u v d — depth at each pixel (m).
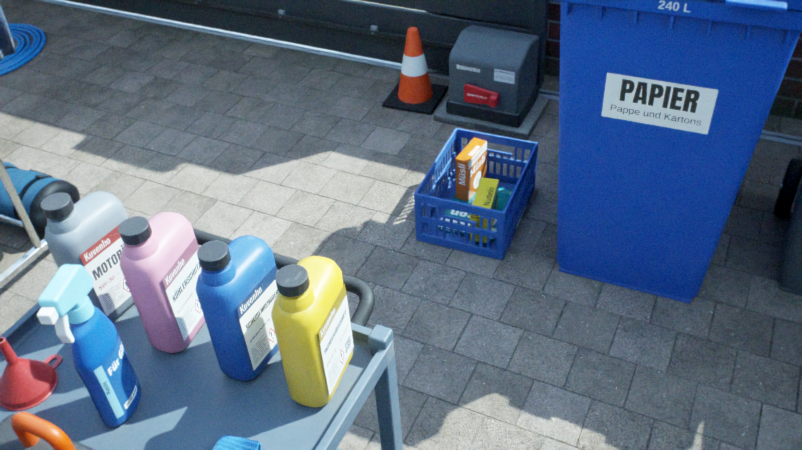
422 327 2.272
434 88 3.276
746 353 2.137
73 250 1.053
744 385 2.056
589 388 2.075
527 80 2.965
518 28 3.091
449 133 3.042
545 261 2.459
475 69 2.913
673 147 1.950
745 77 1.751
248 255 0.986
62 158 3.049
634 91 1.887
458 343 2.218
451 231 2.479
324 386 0.996
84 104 3.362
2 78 3.582
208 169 2.940
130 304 1.180
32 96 3.439
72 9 4.134
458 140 2.732
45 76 3.576
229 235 2.637
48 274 2.534
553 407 2.034
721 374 2.087
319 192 2.795
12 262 2.588
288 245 2.582
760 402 2.012
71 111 3.321
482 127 3.030
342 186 2.815
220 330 0.994
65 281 0.880
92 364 0.939
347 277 1.172
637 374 2.101
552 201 2.687
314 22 3.454
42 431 0.804
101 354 0.946
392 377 1.126
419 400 2.074
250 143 3.061
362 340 1.109
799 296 2.288
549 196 2.709
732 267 2.395
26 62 3.680
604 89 1.919
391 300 2.363
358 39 3.439
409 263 2.485
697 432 1.954
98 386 0.964
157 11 3.883
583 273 2.381
